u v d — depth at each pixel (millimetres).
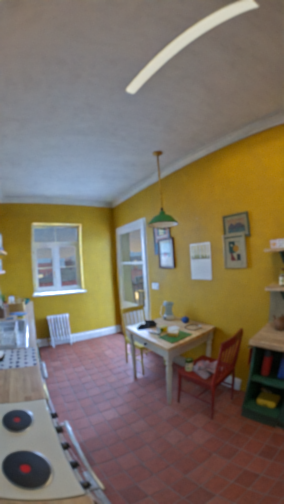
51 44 441
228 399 1482
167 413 1418
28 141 1415
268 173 1364
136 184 3017
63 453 325
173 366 2379
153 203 2808
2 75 512
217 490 418
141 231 3102
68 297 3354
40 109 1033
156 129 1584
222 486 444
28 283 2921
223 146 1710
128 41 556
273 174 1324
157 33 496
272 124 1190
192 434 1084
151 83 967
